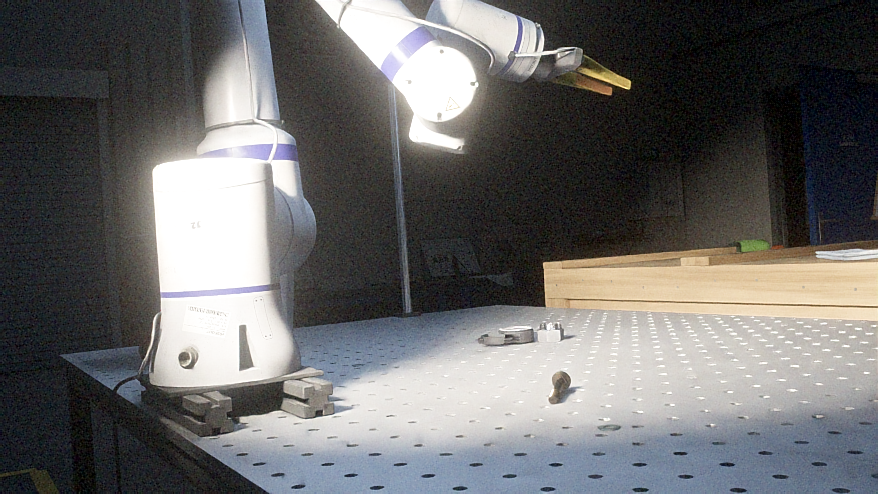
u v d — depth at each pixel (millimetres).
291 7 5457
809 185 5272
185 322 1039
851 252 1784
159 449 1114
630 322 1855
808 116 5258
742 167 6795
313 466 773
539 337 1613
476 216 6065
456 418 947
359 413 1015
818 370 1090
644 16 7168
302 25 5489
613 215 6889
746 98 6722
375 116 5755
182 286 1043
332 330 2159
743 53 6720
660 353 1346
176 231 1044
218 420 944
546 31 6586
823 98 5361
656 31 7239
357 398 1121
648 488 636
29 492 3841
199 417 956
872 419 803
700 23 7543
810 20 6192
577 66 1295
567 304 2494
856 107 5577
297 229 1242
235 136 1232
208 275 1037
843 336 1392
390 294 5126
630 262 2638
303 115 5474
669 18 7331
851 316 1728
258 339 1049
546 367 1282
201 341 1028
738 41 6754
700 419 856
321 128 5538
